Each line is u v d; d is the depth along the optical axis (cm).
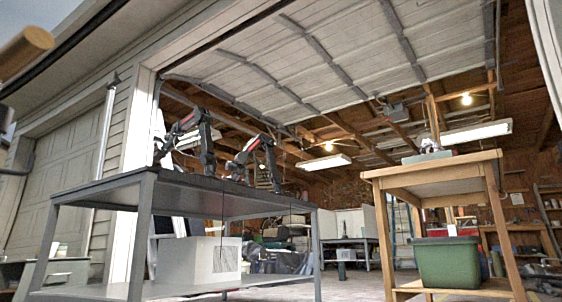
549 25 111.3
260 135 210.9
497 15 255.1
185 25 253.0
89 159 343.2
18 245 398.1
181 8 271.5
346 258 735.7
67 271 220.7
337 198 973.5
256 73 338.7
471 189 231.4
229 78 347.5
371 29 276.9
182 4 268.6
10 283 216.5
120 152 274.1
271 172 210.2
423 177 167.7
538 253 641.5
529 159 720.5
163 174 132.0
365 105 686.6
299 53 307.0
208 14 236.8
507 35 352.6
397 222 784.2
